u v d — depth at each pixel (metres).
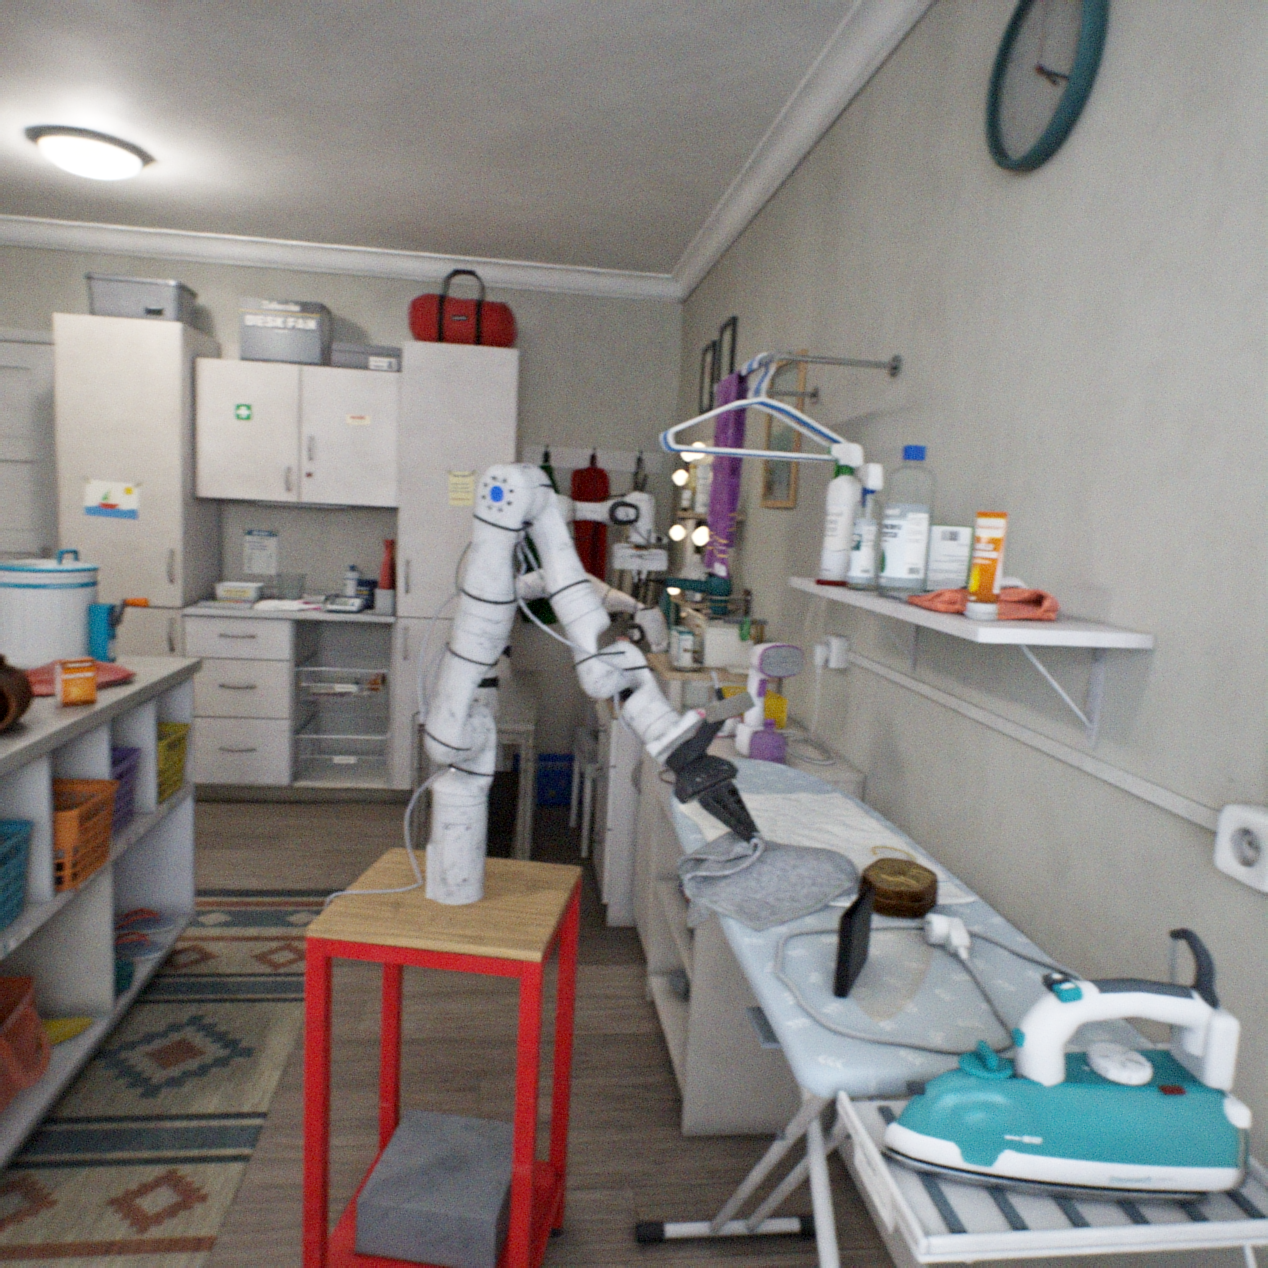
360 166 3.294
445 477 4.129
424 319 4.170
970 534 1.552
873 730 2.044
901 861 1.305
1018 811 1.457
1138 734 1.187
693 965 2.088
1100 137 1.314
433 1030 2.508
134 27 2.380
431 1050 2.416
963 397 1.689
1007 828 1.486
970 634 1.147
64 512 3.954
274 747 4.196
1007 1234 0.693
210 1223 1.803
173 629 4.073
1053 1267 1.321
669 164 3.113
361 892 1.575
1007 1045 0.924
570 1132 2.129
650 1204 1.922
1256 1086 0.983
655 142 2.934
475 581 1.438
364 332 4.503
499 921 1.503
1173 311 1.153
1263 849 0.931
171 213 3.993
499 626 1.462
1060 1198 0.745
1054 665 1.376
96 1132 2.036
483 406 4.109
